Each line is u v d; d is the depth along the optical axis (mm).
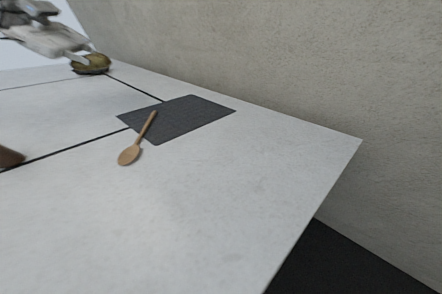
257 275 205
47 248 227
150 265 213
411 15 312
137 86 762
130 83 796
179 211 272
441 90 349
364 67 406
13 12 320
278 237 241
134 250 226
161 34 832
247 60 607
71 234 242
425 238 609
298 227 253
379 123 463
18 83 783
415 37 326
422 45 327
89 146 407
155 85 775
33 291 192
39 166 351
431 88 356
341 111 509
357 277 800
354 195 697
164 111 557
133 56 1205
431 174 462
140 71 973
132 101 626
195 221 259
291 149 403
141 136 427
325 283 781
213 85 828
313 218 1035
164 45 876
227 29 578
